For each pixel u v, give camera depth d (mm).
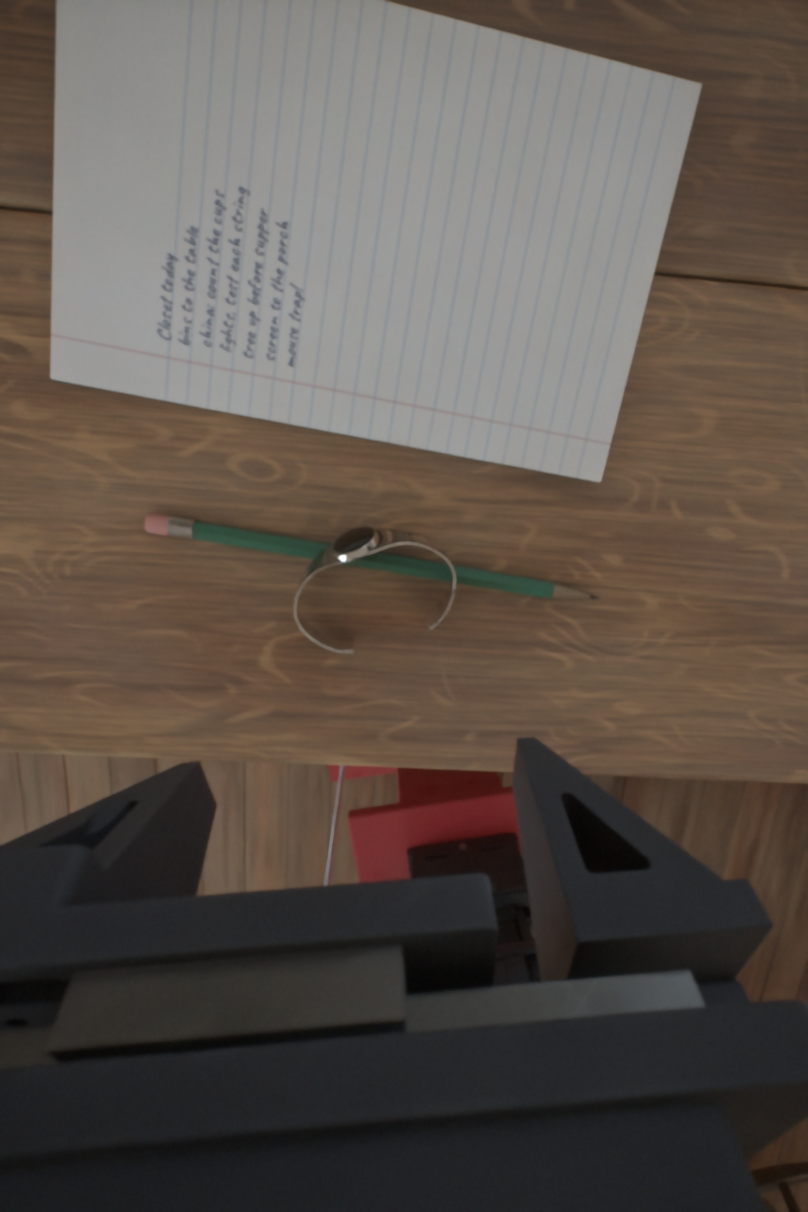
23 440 202
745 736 248
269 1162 55
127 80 173
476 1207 52
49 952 68
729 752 249
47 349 195
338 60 174
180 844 111
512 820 454
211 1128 54
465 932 68
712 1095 56
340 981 66
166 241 185
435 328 195
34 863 77
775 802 1139
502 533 219
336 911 70
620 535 222
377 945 69
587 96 180
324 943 68
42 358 196
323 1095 56
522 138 182
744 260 199
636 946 92
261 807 1084
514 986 70
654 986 69
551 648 233
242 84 175
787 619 235
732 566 227
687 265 198
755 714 245
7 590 216
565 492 216
